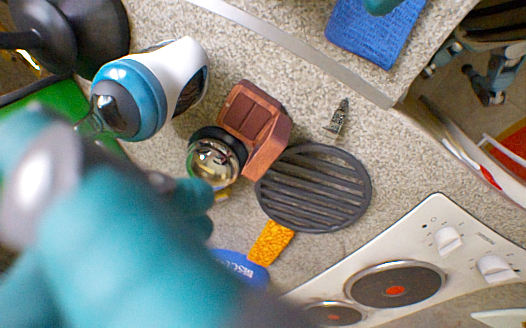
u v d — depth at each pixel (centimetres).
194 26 21.7
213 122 27.9
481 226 26.1
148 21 22.3
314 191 30.3
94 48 22.0
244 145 28.6
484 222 26.2
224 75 24.2
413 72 19.2
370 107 22.4
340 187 28.9
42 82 24.2
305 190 29.0
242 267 40.6
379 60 18.6
